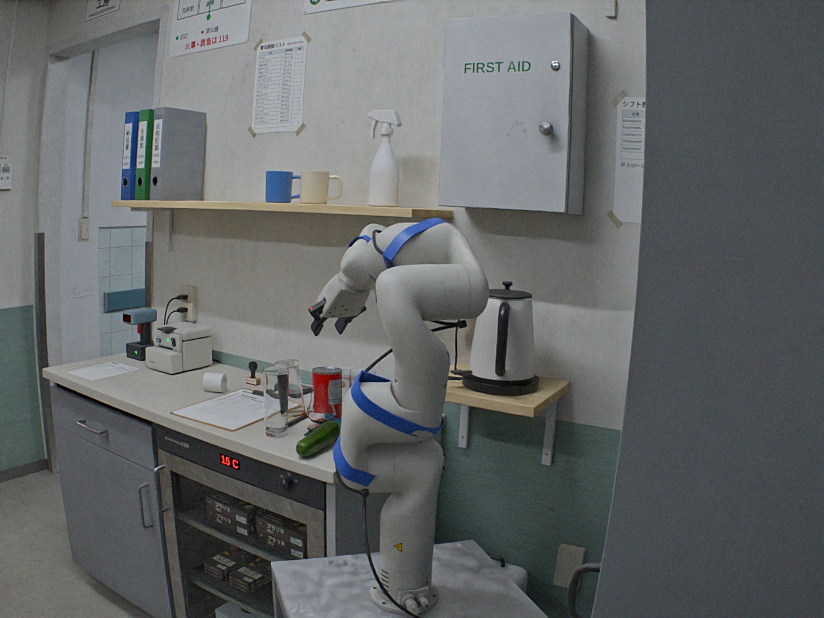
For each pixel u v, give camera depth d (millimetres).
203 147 2179
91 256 3198
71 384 1874
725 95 600
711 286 627
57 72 2762
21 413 2867
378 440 1037
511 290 1557
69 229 3055
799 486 593
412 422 1026
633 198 1541
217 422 1626
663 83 629
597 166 1578
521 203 1522
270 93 2039
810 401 584
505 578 1236
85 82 3002
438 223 1118
